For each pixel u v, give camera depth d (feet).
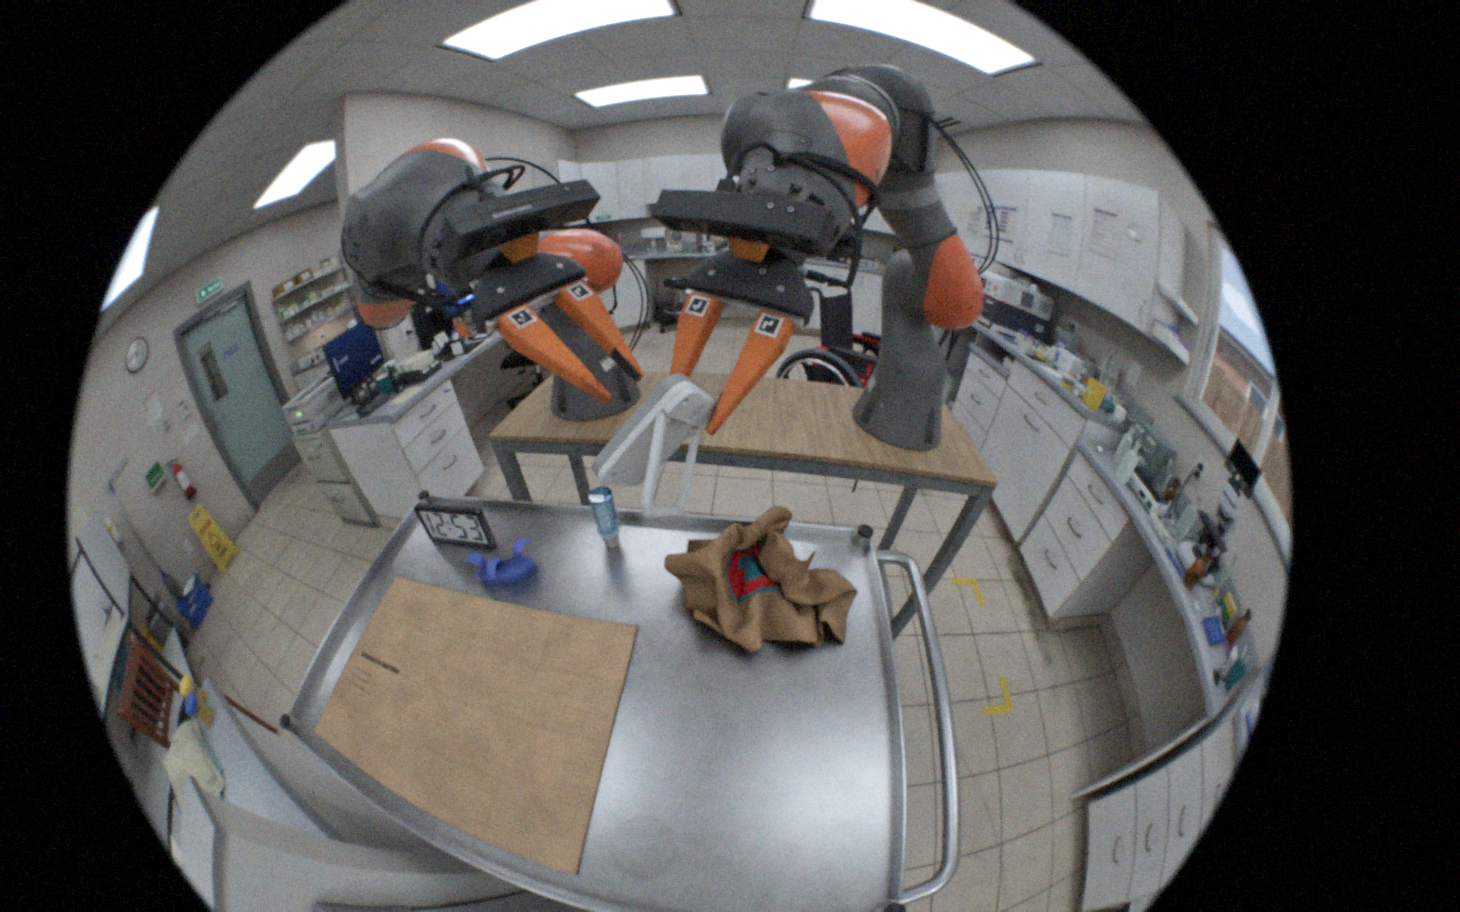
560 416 2.931
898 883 0.633
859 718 1.134
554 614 1.509
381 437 4.413
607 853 0.847
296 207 4.672
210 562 4.951
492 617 1.495
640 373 0.916
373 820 1.180
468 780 0.979
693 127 8.975
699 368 10.372
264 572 5.172
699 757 1.091
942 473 2.271
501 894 1.143
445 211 0.648
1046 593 3.743
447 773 0.985
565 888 0.743
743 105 0.638
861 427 2.684
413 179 0.581
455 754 1.044
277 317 6.281
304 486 7.603
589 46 3.156
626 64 4.266
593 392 0.861
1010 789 2.411
